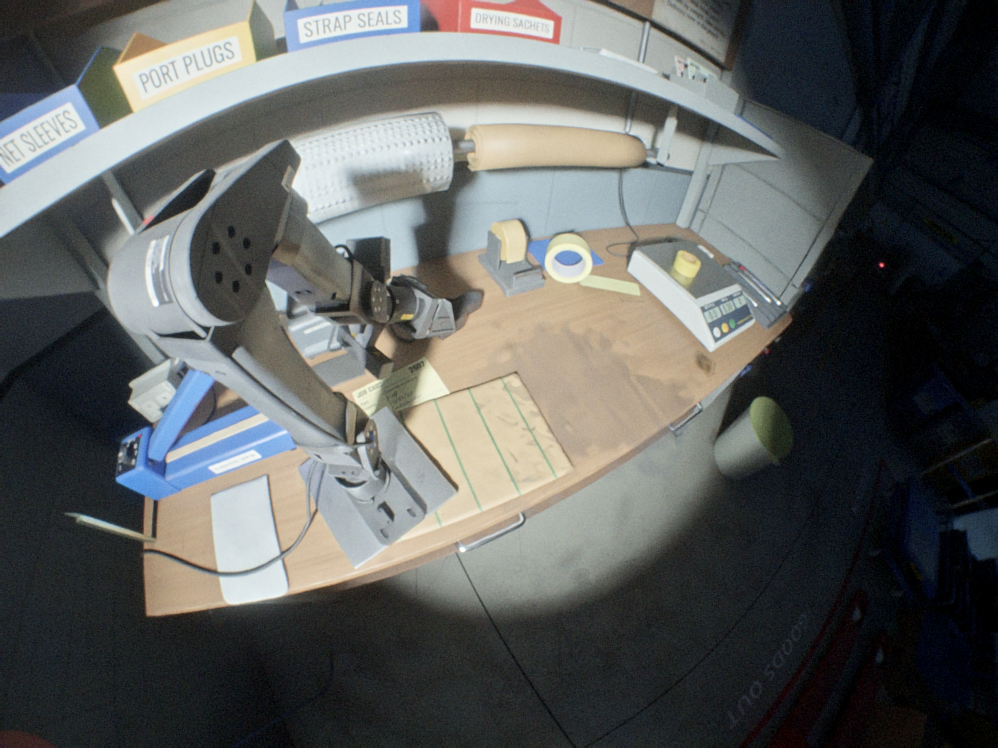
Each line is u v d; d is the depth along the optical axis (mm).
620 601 994
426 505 397
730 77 506
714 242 1064
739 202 864
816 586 843
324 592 787
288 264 183
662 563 1086
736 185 838
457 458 452
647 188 871
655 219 1012
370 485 355
